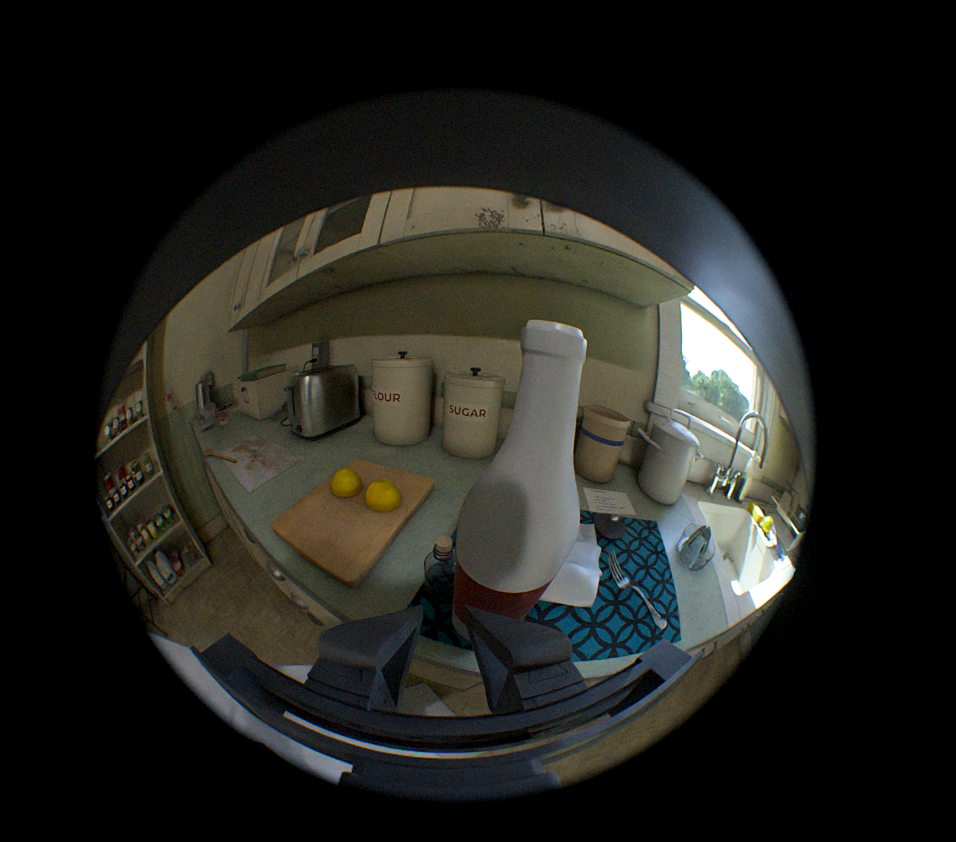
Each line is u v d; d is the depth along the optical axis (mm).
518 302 567
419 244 343
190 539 642
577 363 99
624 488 482
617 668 105
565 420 108
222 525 1046
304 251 356
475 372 568
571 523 120
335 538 296
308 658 533
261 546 263
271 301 526
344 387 671
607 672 106
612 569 269
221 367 934
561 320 544
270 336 973
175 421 570
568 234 216
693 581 169
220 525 1023
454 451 594
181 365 521
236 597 627
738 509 274
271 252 402
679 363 408
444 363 711
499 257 401
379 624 68
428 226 282
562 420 108
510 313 588
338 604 213
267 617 643
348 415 716
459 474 523
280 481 422
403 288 654
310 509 341
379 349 767
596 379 569
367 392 825
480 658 71
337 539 296
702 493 417
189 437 734
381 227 303
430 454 598
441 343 690
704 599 115
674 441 357
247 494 353
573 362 97
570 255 293
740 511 266
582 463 522
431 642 187
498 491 125
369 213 287
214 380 899
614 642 147
